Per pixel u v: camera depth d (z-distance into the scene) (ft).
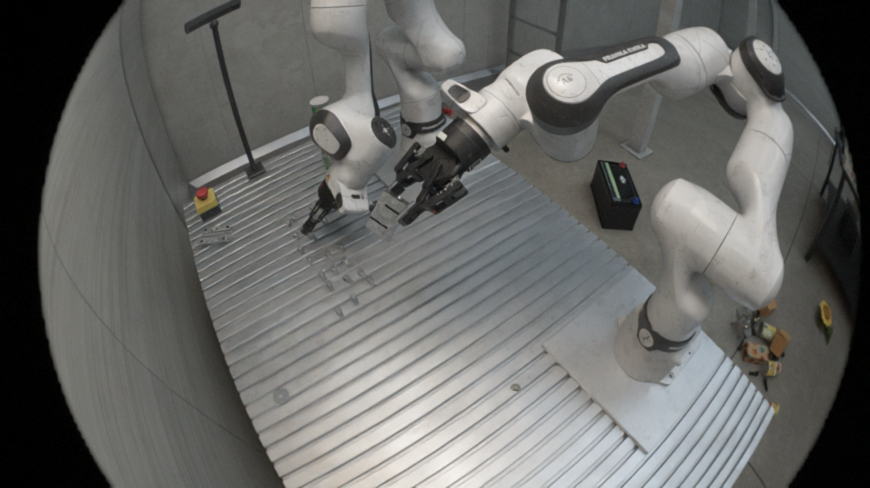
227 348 2.518
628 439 2.122
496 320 2.714
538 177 7.336
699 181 7.475
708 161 8.013
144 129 3.951
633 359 2.309
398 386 2.402
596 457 2.066
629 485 1.919
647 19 11.479
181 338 2.930
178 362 2.569
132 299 2.133
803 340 4.773
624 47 1.498
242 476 2.498
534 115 1.579
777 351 4.529
